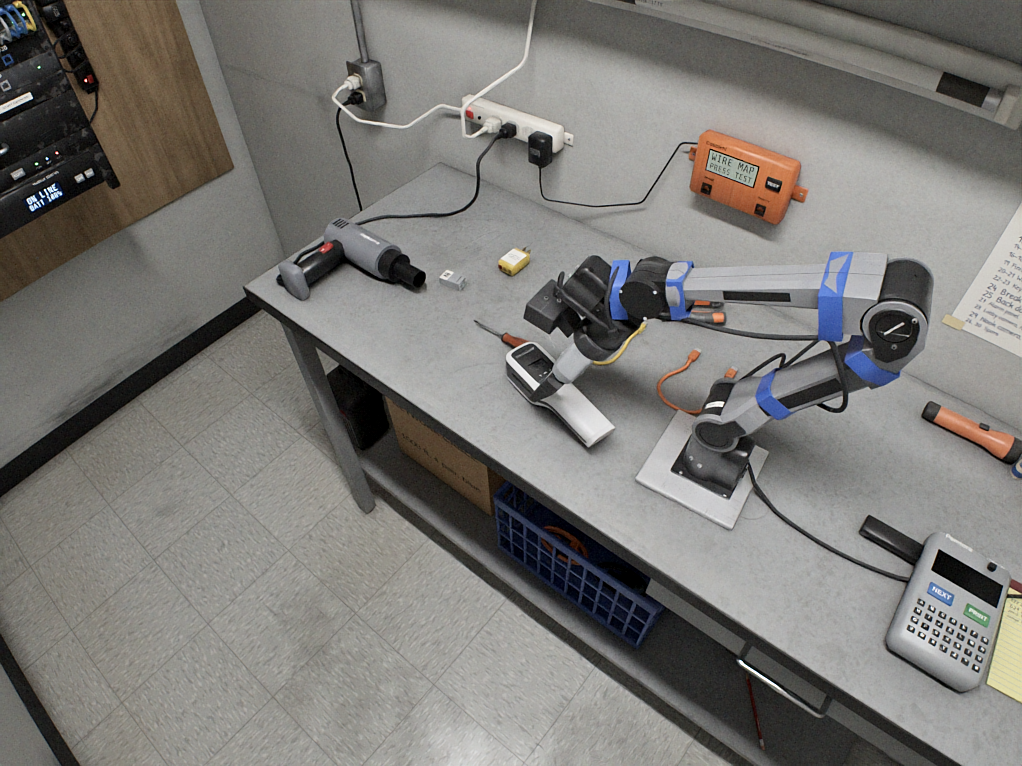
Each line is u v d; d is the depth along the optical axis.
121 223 1.882
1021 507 0.848
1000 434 0.891
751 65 0.889
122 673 1.594
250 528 1.888
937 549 0.768
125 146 1.775
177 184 1.972
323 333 1.126
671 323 1.119
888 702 0.689
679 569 0.817
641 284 0.703
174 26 1.710
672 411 0.989
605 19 0.994
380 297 1.185
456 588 1.752
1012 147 0.720
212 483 1.997
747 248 1.098
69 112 1.238
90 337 1.994
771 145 0.948
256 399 2.226
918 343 0.552
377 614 1.707
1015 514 0.841
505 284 1.199
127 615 1.703
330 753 1.471
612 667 1.596
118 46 1.616
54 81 1.185
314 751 1.473
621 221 1.254
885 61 0.711
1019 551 0.803
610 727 1.498
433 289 1.195
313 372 1.405
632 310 0.738
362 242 1.186
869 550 0.821
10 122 1.153
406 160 1.589
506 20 1.121
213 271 2.269
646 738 1.477
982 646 0.681
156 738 1.485
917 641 0.693
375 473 1.752
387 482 1.732
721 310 1.138
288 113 1.815
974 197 0.790
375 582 1.769
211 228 2.175
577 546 1.559
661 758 1.445
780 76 0.871
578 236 1.292
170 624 1.688
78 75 1.548
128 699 1.548
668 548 0.837
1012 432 0.937
